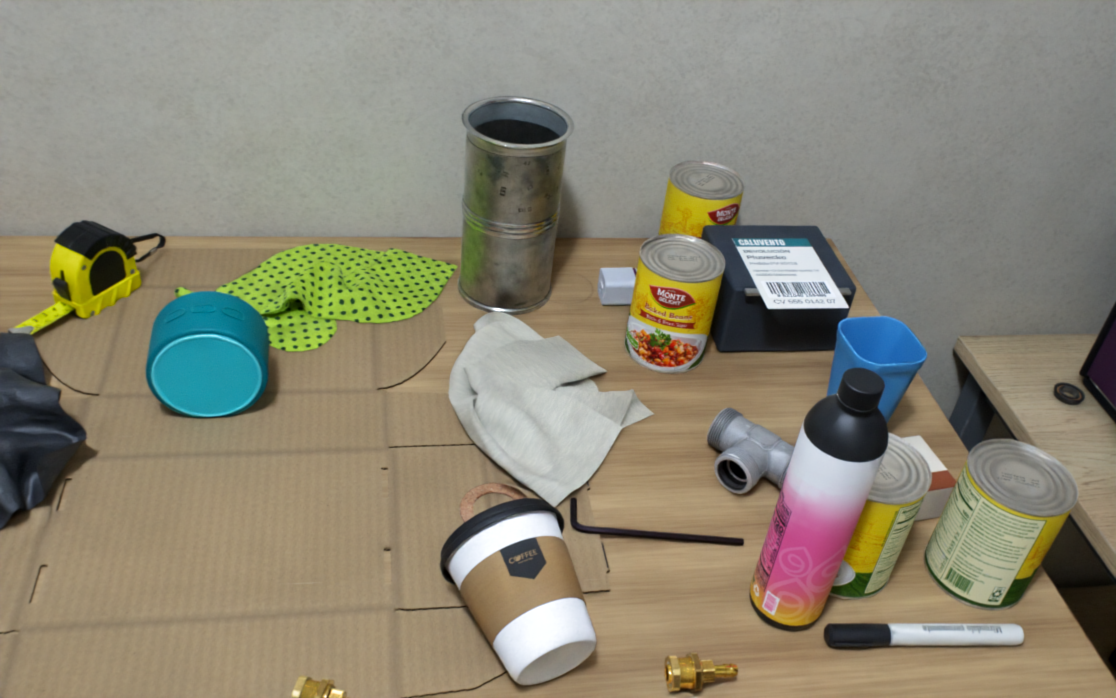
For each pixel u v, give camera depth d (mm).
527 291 1004
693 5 999
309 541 768
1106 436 1179
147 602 713
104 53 948
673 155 1097
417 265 1060
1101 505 1090
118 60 953
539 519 701
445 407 896
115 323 942
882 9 1030
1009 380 1244
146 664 676
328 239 1086
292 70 982
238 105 996
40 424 784
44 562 731
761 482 866
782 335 994
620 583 769
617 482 850
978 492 739
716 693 703
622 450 880
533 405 890
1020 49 1079
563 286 1060
